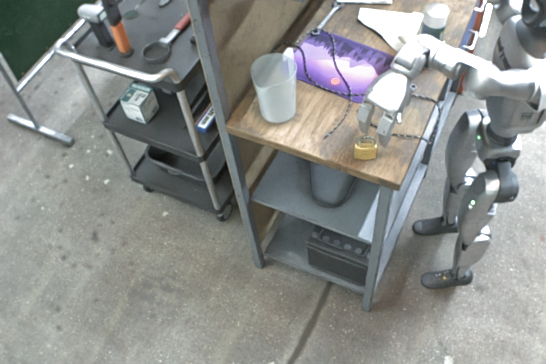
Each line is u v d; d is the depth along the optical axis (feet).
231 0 3.945
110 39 5.243
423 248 7.044
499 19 4.202
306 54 4.855
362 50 4.858
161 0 5.634
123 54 5.186
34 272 7.064
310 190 5.642
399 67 3.550
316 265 6.540
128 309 6.743
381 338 6.425
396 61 3.684
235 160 4.943
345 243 6.083
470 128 5.225
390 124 3.653
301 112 4.492
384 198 4.373
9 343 6.507
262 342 6.461
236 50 4.334
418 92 4.568
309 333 6.500
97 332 6.582
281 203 5.572
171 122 6.224
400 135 4.290
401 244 7.090
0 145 8.344
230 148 4.787
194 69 5.027
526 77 3.473
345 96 4.559
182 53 5.194
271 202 5.583
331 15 5.116
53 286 6.943
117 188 7.757
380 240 4.974
